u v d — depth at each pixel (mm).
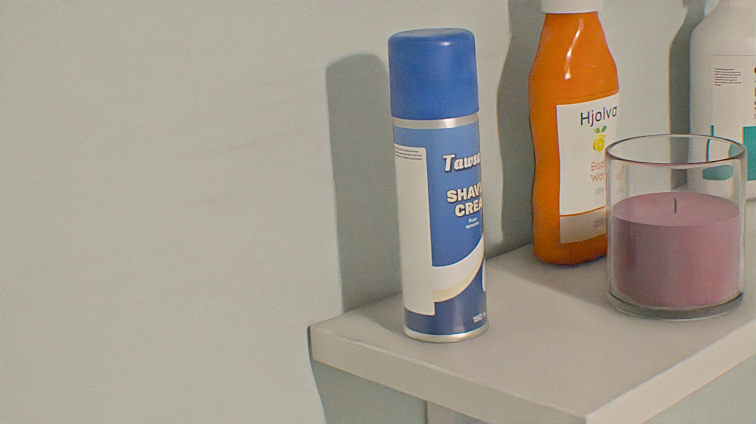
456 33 606
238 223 636
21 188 543
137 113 582
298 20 645
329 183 677
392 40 611
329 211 680
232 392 649
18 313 550
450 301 632
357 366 653
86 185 567
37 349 560
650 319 651
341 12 665
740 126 857
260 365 660
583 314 666
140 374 604
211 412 640
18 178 541
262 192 644
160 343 611
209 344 633
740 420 1072
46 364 565
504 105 774
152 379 610
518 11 771
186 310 620
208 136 614
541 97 728
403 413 748
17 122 537
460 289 632
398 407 744
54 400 570
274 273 658
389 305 702
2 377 549
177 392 623
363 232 702
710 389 1022
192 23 597
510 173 788
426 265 629
